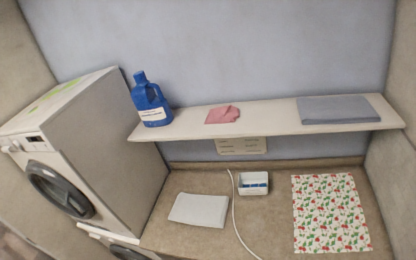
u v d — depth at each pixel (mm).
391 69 675
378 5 571
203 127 916
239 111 946
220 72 946
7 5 829
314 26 707
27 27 976
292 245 832
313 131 722
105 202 879
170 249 975
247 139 1155
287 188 1093
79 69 1121
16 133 686
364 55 709
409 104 579
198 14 795
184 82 1025
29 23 972
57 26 956
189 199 1192
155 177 1304
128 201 1034
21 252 2100
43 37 1021
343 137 987
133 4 816
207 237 987
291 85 895
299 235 859
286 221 939
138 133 1025
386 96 748
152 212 1239
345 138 987
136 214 1085
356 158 1024
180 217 1101
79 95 778
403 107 621
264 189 1072
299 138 1067
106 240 1340
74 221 1282
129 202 1041
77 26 937
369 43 672
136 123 1153
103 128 908
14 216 878
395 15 565
